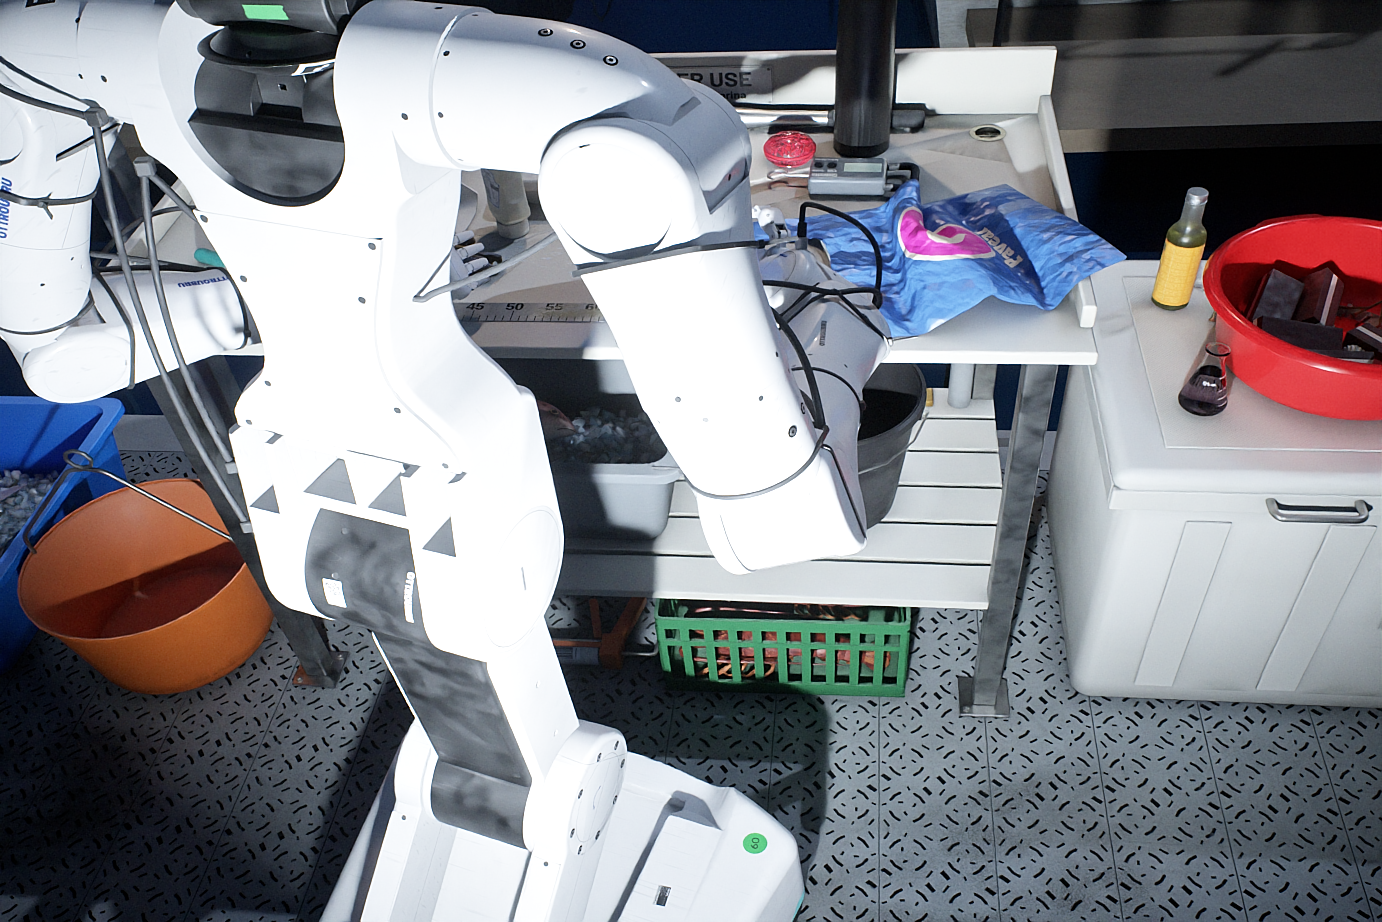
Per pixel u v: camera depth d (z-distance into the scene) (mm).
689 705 2113
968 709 2059
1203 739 1997
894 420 2006
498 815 1274
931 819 1923
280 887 1909
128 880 1935
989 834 1896
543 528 1034
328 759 2079
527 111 681
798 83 1855
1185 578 1815
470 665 1089
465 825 1305
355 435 904
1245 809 1900
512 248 1671
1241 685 2006
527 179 1703
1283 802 1905
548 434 2114
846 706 2090
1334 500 1642
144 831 1999
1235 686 2009
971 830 1903
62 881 1941
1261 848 1851
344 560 983
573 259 718
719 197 713
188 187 808
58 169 873
